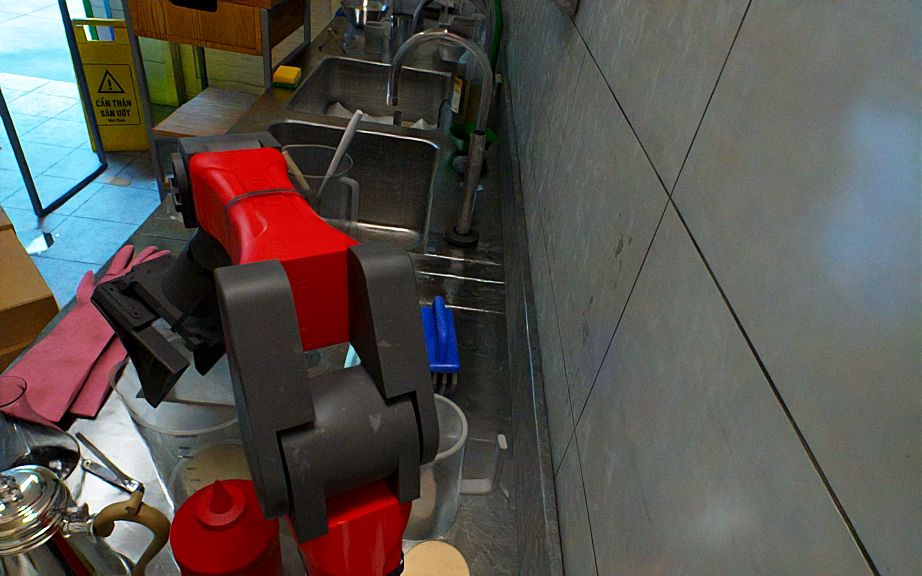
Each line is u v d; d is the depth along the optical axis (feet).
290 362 0.845
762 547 0.813
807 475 0.743
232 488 1.447
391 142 5.083
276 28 6.556
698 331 1.086
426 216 4.038
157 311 1.669
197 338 1.693
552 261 2.462
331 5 10.301
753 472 0.857
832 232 0.757
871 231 0.690
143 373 1.752
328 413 0.899
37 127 9.785
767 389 0.850
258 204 1.081
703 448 1.010
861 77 0.742
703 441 1.014
